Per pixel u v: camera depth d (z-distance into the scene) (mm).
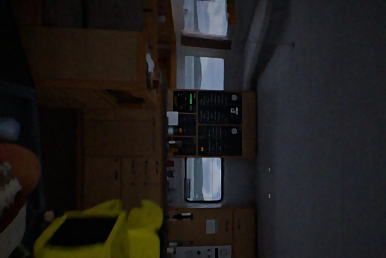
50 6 2063
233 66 4704
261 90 4100
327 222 2199
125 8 2536
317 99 2375
